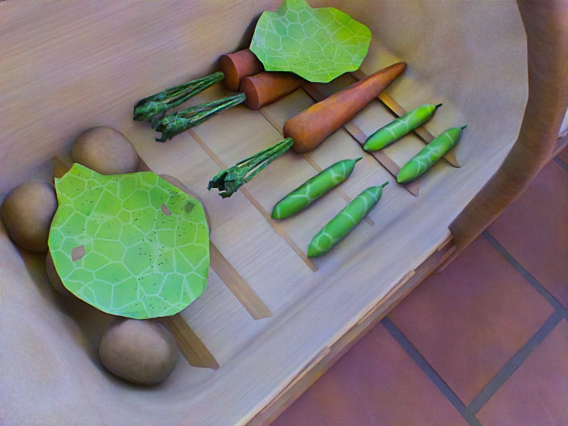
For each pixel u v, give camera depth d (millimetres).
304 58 395
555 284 361
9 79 289
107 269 278
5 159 311
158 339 268
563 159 420
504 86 385
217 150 368
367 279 254
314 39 410
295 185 363
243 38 395
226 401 217
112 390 258
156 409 248
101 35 313
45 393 208
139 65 344
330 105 370
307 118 356
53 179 336
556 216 391
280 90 382
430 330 330
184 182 351
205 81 372
